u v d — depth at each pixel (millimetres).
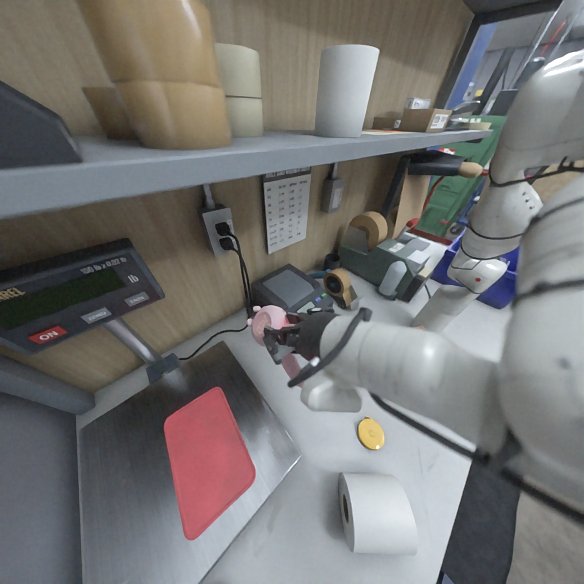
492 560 849
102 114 232
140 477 357
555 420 72
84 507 329
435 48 715
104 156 159
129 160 148
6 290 251
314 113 529
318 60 461
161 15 143
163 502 335
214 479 356
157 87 164
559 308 95
